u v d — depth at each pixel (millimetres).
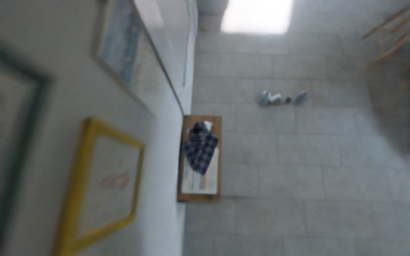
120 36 499
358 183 1750
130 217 558
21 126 241
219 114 1944
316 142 1858
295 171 1783
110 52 455
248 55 2137
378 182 1752
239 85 2034
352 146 1845
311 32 2220
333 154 1825
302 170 1785
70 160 343
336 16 2282
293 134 1882
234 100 1986
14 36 243
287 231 1643
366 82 2036
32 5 265
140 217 684
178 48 1346
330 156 1820
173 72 1137
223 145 1855
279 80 2048
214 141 1411
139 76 628
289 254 1595
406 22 2048
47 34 290
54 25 302
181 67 1480
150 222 795
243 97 1995
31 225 273
